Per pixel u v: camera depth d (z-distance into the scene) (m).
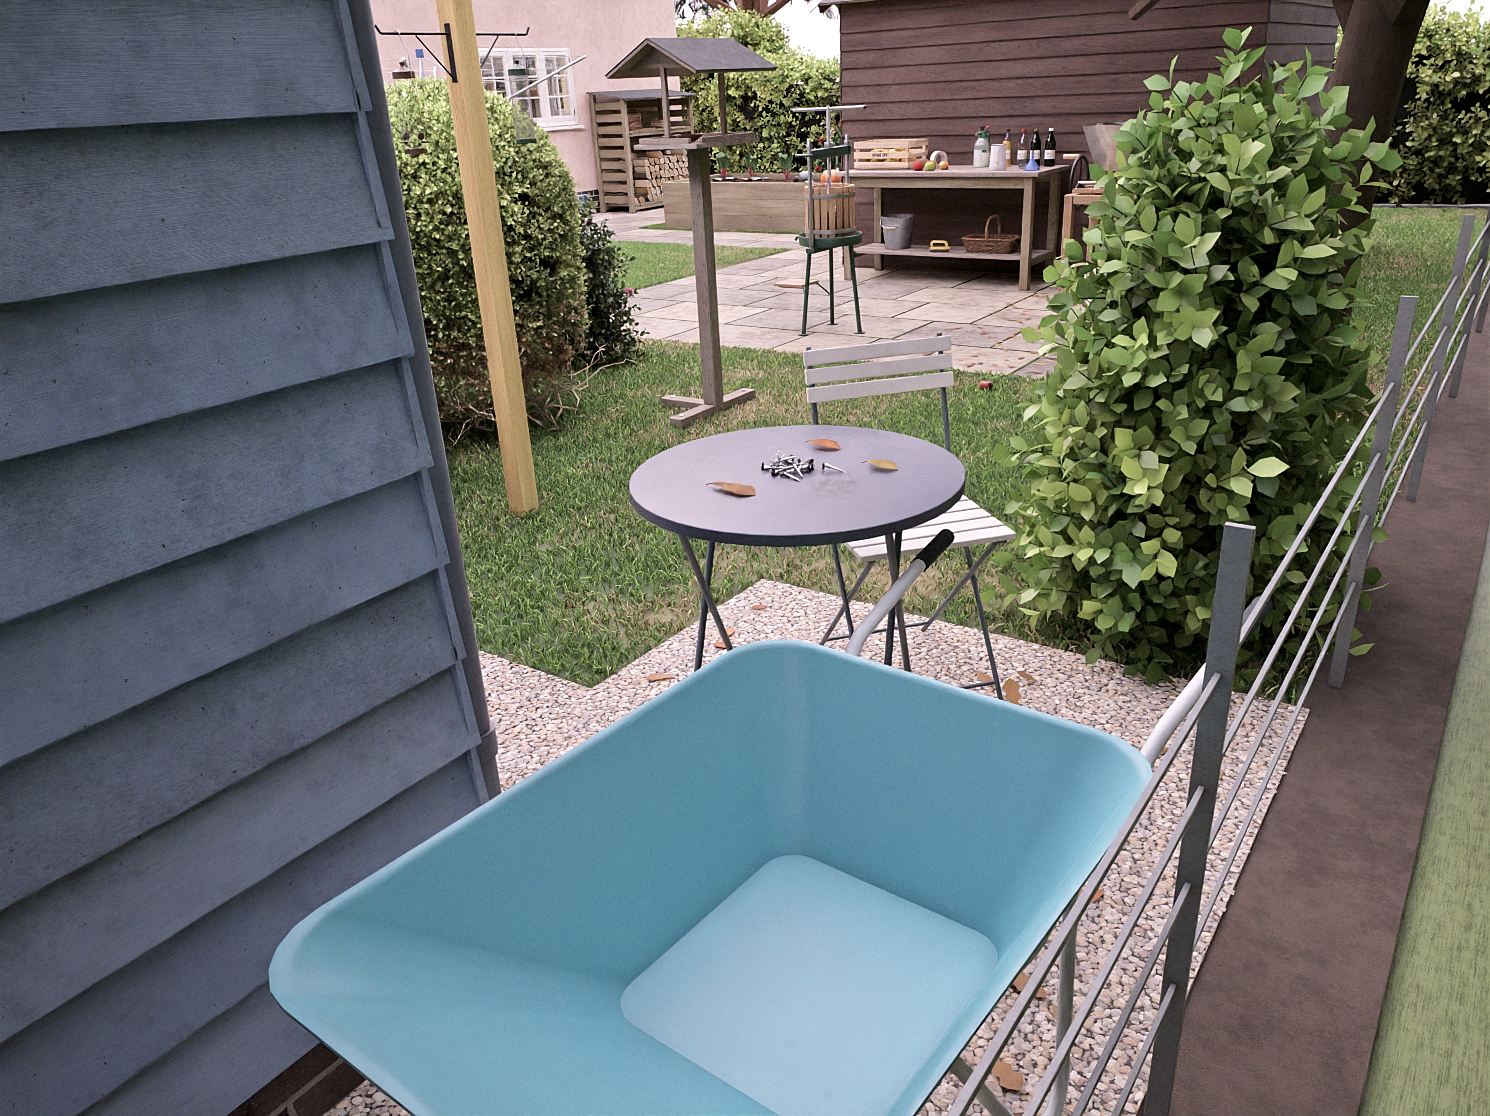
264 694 1.470
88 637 1.266
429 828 1.761
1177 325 2.493
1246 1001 1.829
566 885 1.392
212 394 1.320
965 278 8.435
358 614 1.575
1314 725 2.575
